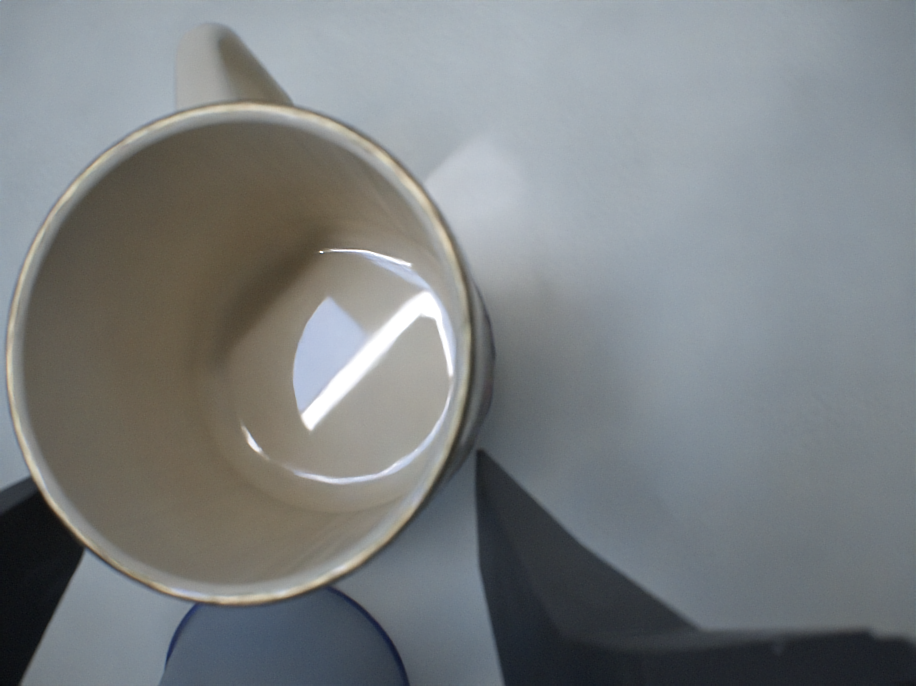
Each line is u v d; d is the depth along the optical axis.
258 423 0.171
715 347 0.170
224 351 0.173
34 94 0.193
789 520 0.165
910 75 0.169
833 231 0.169
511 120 0.179
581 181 0.176
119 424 0.129
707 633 0.063
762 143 0.172
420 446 0.167
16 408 0.103
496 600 0.102
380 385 0.169
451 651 0.170
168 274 0.144
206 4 0.190
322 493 0.167
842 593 0.162
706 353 0.170
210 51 0.113
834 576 0.163
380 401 0.168
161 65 0.190
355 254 0.172
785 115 0.172
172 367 0.155
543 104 0.178
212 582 0.099
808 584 0.163
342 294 0.171
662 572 0.167
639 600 0.076
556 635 0.070
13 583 0.096
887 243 0.167
